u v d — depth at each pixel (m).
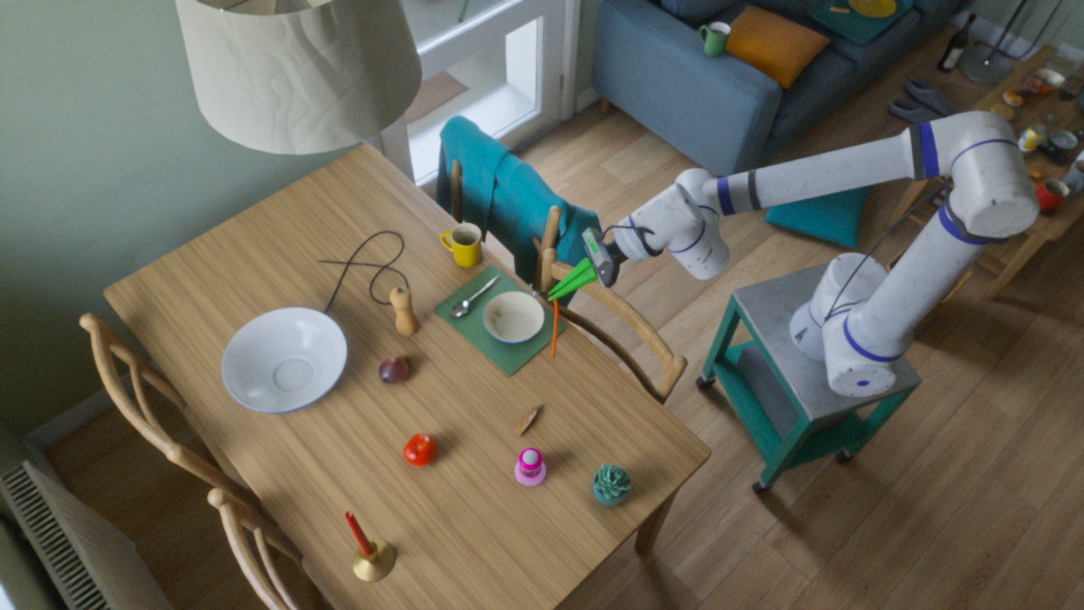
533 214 2.153
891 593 2.404
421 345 1.973
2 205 1.970
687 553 2.450
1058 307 3.046
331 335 1.913
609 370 1.951
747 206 1.694
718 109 2.944
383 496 1.747
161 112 2.114
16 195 1.979
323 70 1.018
